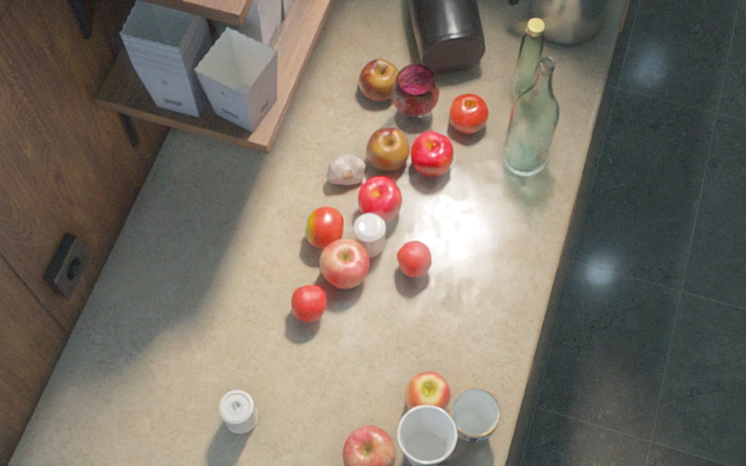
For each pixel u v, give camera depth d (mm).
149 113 1505
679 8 3116
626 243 2757
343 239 1682
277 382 1634
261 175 1807
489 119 1857
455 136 1841
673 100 2964
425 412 1522
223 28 1481
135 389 1631
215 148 1833
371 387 1630
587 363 2604
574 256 2741
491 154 1824
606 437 2517
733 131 2915
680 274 2714
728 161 2870
